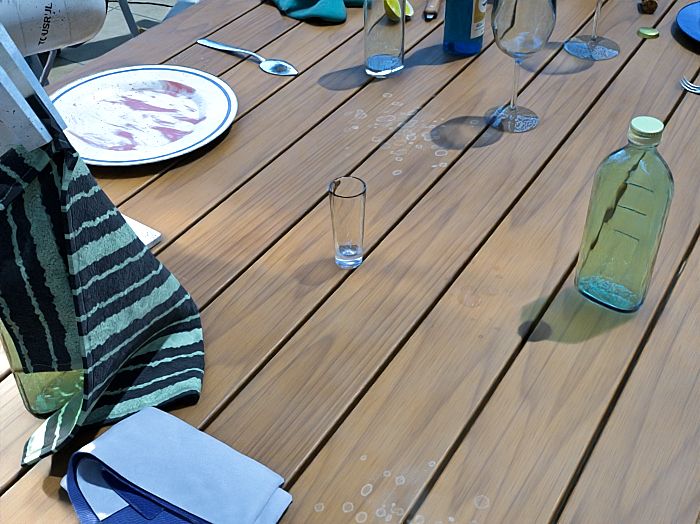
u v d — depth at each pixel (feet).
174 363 2.717
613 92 4.070
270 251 3.186
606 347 2.787
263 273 3.090
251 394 2.651
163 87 4.106
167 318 2.679
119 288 2.366
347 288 3.023
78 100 3.982
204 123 3.808
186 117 3.905
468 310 2.929
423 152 3.690
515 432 2.526
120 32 10.394
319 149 3.718
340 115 3.936
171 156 3.587
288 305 2.959
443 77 4.203
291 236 3.253
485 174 3.556
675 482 2.386
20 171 2.108
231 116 3.832
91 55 9.933
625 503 2.336
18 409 2.616
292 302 2.970
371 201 3.420
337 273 3.085
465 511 2.322
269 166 3.621
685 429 2.527
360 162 3.651
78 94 4.019
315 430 2.540
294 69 4.246
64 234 2.201
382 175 3.559
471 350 2.784
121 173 3.594
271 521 2.249
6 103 2.021
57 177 2.156
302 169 3.600
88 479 2.337
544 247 3.185
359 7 4.848
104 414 2.579
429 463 2.445
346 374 2.710
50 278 2.227
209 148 3.734
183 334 2.796
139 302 2.466
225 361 2.759
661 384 2.662
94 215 2.235
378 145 3.749
